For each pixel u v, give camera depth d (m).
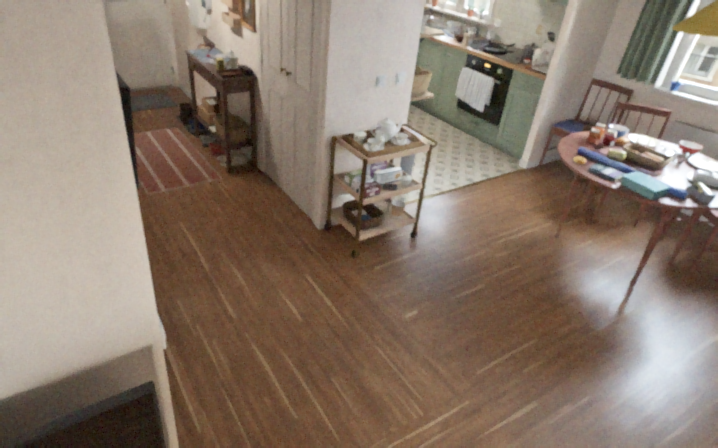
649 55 4.111
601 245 3.774
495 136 5.105
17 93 0.851
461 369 2.647
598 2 4.209
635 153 3.274
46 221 0.979
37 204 0.954
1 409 1.129
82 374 1.199
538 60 4.696
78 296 1.094
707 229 4.094
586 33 4.327
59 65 0.864
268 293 3.036
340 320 2.883
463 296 3.149
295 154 3.740
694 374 2.758
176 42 5.768
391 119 3.548
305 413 2.352
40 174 0.932
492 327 2.933
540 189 4.486
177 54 5.852
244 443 2.205
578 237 3.846
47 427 0.978
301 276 3.194
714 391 2.678
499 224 3.923
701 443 2.413
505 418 2.413
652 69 4.072
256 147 4.331
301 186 3.782
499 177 4.636
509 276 3.362
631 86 4.434
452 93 5.494
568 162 3.245
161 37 5.716
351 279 3.205
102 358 1.209
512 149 4.960
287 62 3.497
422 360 2.677
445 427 2.345
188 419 2.285
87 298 1.108
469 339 2.836
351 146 3.152
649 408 2.536
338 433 2.278
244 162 4.470
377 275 3.259
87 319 1.134
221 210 3.800
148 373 1.312
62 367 1.160
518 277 3.361
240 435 2.236
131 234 1.091
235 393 2.419
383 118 3.500
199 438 2.211
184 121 5.116
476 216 4.001
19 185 0.921
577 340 2.898
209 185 4.113
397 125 3.526
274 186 4.180
